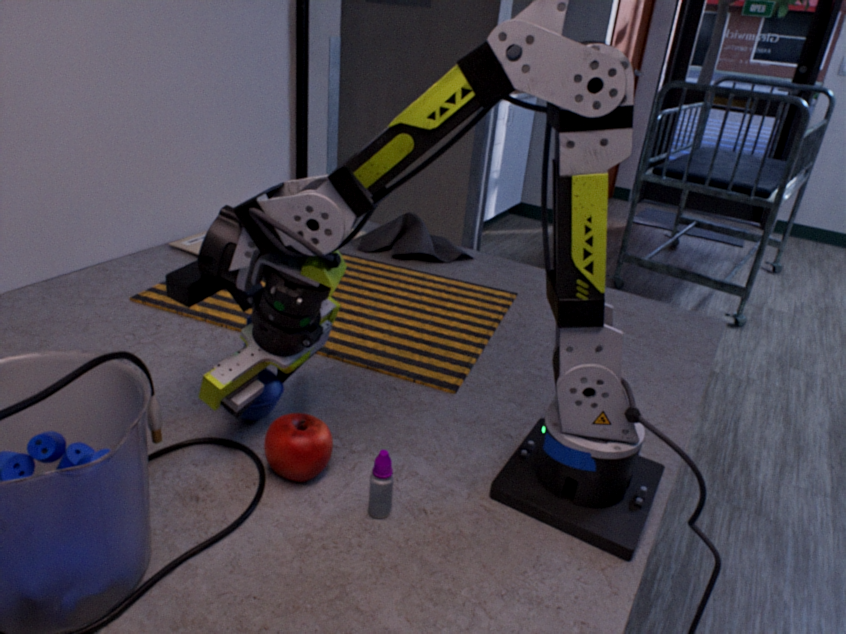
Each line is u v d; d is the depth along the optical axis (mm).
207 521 561
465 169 2806
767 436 2283
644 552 571
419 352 860
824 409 2485
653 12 4643
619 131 467
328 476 627
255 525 561
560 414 571
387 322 933
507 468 638
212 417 698
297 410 723
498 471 656
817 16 4260
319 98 1709
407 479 633
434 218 2975
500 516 597
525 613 502
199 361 800
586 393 568
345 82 2977
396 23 2742
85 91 942
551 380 830
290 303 553
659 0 4604
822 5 4226
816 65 4250
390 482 565
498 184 4049
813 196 4516
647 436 734
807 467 2135
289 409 723
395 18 2736
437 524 581
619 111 460
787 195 3015
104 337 834
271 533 555
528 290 1097
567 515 584
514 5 4084
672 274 3227
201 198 1197
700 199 5028
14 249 919
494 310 1002
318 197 512
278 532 556
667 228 4543
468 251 1251
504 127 3864
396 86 2845
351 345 862
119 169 1029
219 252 551
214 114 1165
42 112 897
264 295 586
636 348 933
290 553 536
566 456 584
